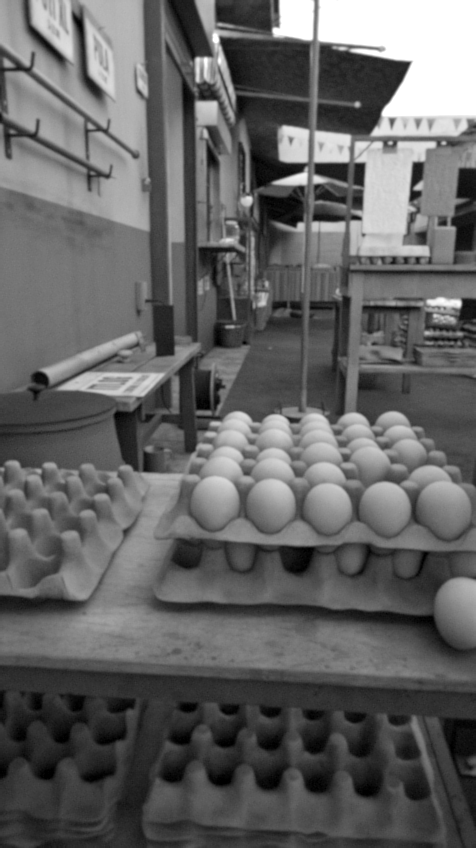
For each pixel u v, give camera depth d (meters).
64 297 1.782
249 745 0.606
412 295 2.410
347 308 2.839
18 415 1.024
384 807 0.554
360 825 0.552
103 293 2.165
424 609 0.483
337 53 5.123
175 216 3.808
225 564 0.507
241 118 7.924
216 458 0.537
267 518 0.475
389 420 0.697
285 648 0.454
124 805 0.640
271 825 0.552
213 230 5.253
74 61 1.813
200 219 4.215
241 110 7.621
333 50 5.096
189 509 0.507
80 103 1.875
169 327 1.936
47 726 0.666
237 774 0.563
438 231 2.335
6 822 0.588
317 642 0.462
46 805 0.583
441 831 0.544
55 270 1.707
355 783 0.605
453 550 0.462
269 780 0.611
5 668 0.453
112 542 0.596
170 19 2.878
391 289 2.411
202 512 0.480
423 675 0.425
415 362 2.738
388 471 0.552
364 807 0.560
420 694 0.429
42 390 1.118
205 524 0.483
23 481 0.723
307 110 6.807
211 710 0.657
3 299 1.395
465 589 0.436
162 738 0.647
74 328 1.874
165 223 2.856
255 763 0.611
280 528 0.480
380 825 0.550
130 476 0.708
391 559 0.506
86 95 1.928
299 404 2.344
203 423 2.791
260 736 0.658
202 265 4.734
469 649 0.455
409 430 0.657
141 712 0.735
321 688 0.435
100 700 0.681
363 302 3.372
